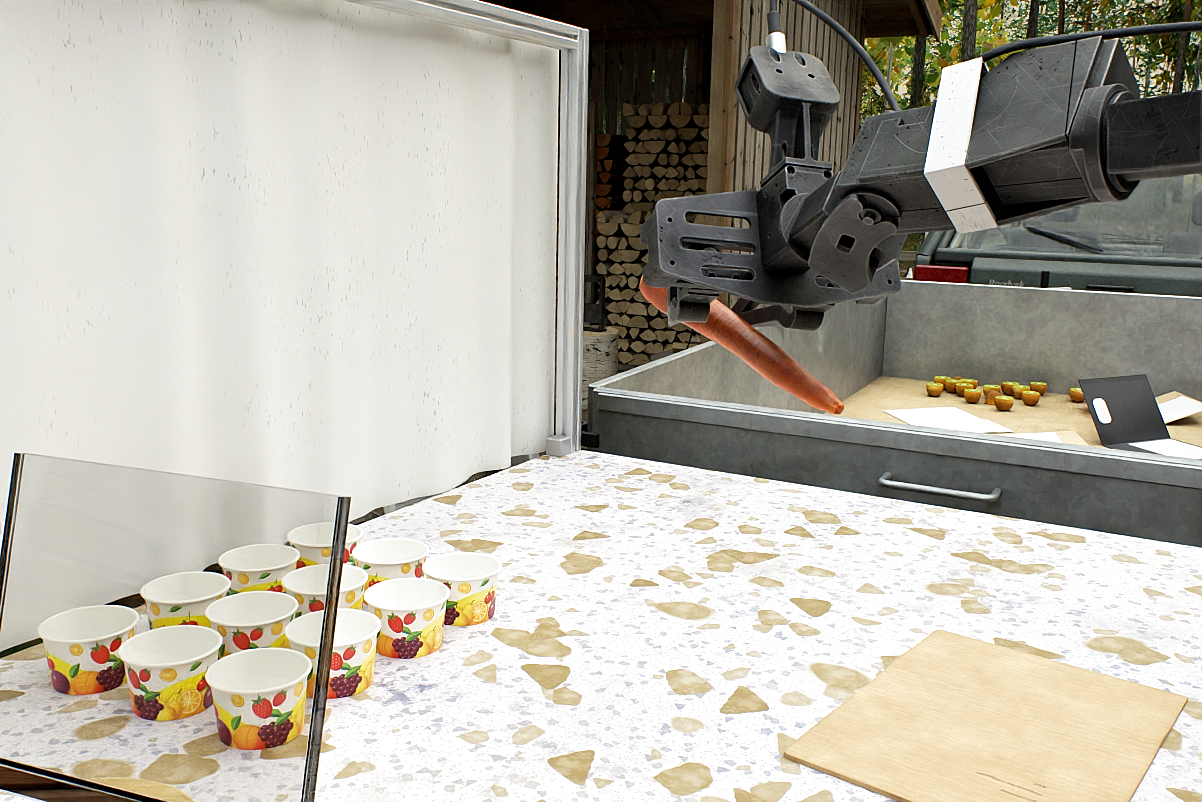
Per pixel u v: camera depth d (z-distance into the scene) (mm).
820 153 6352
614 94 7757
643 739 804
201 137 1067
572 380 1637
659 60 7548
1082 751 791
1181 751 803
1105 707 859
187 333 1069
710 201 592
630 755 781
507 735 806
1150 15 35568
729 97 5087
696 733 815
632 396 1850
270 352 1152
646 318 7056
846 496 1457
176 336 1052
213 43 1059
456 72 1378
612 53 7713
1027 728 824
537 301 1612
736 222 5326
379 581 1033
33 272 917
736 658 946
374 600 965
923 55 31996
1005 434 2711
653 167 7289
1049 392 3453
